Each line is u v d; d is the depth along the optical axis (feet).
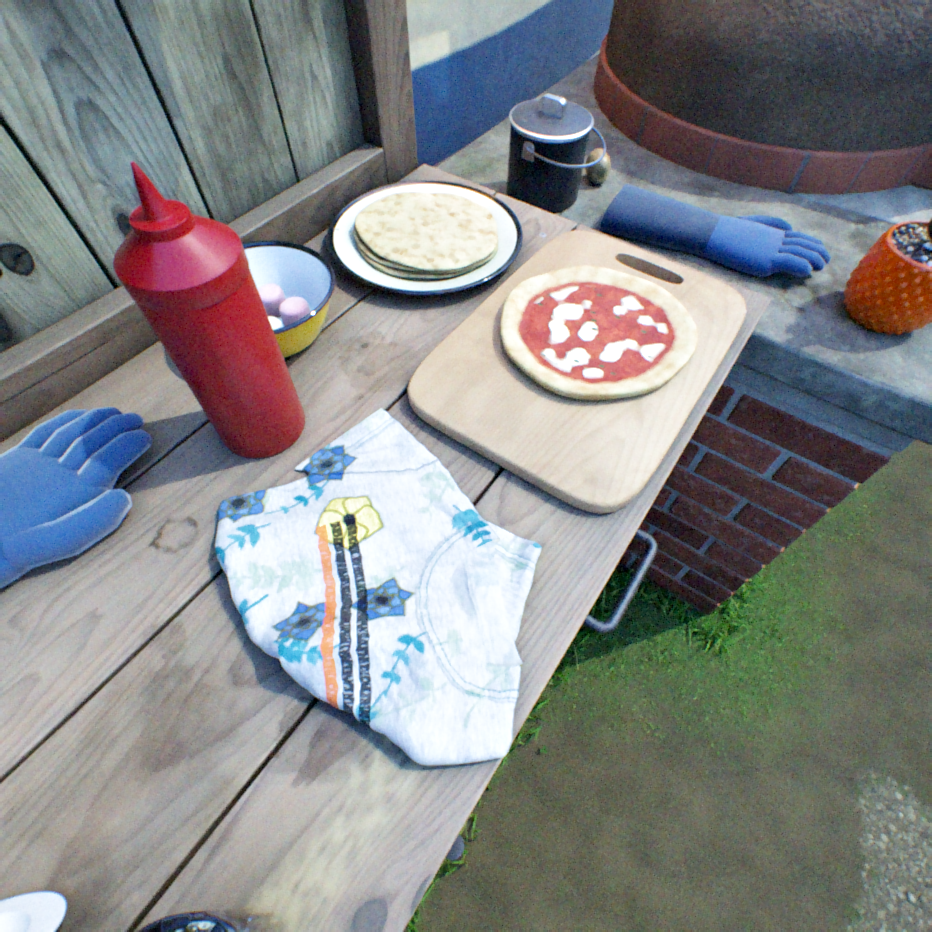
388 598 1.312
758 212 2.868
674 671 4.079
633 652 4.153
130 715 1.209
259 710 1.218
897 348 2.301
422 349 1.870
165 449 1.613
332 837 1.089
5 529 1.329
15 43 1.336
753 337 2.360
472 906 3.289
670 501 3.603
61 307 1.671
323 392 1.751
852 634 4.268
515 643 1.312
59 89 1.432
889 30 2.470
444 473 1.573
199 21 1.615
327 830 1.095
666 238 2.606
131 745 1.176
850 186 2.945
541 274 1.959
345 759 1.166
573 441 1.590
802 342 2.312
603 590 4.429
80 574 1.390
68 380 1.691
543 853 3.438
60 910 0.970
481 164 3.089
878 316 2.257
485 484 1.569
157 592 1.367
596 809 3.575
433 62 3.100
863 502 4.955
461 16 3.082
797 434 2.655
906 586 4.505
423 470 1.575
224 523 1.426
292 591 1.339
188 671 1.262
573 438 1.596
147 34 1.527
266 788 1.134
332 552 1.392
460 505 1.511
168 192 1.765
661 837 3.499
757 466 2.942
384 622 1.235
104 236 1.673
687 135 3.005
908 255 2.110
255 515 1.444
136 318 1.772
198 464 1.586
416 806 1.121
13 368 1.559
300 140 2.078
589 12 4.209
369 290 2.044
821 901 3.356
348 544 1.401
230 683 1.249
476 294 2.040
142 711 1.213
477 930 3.231
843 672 4.103
